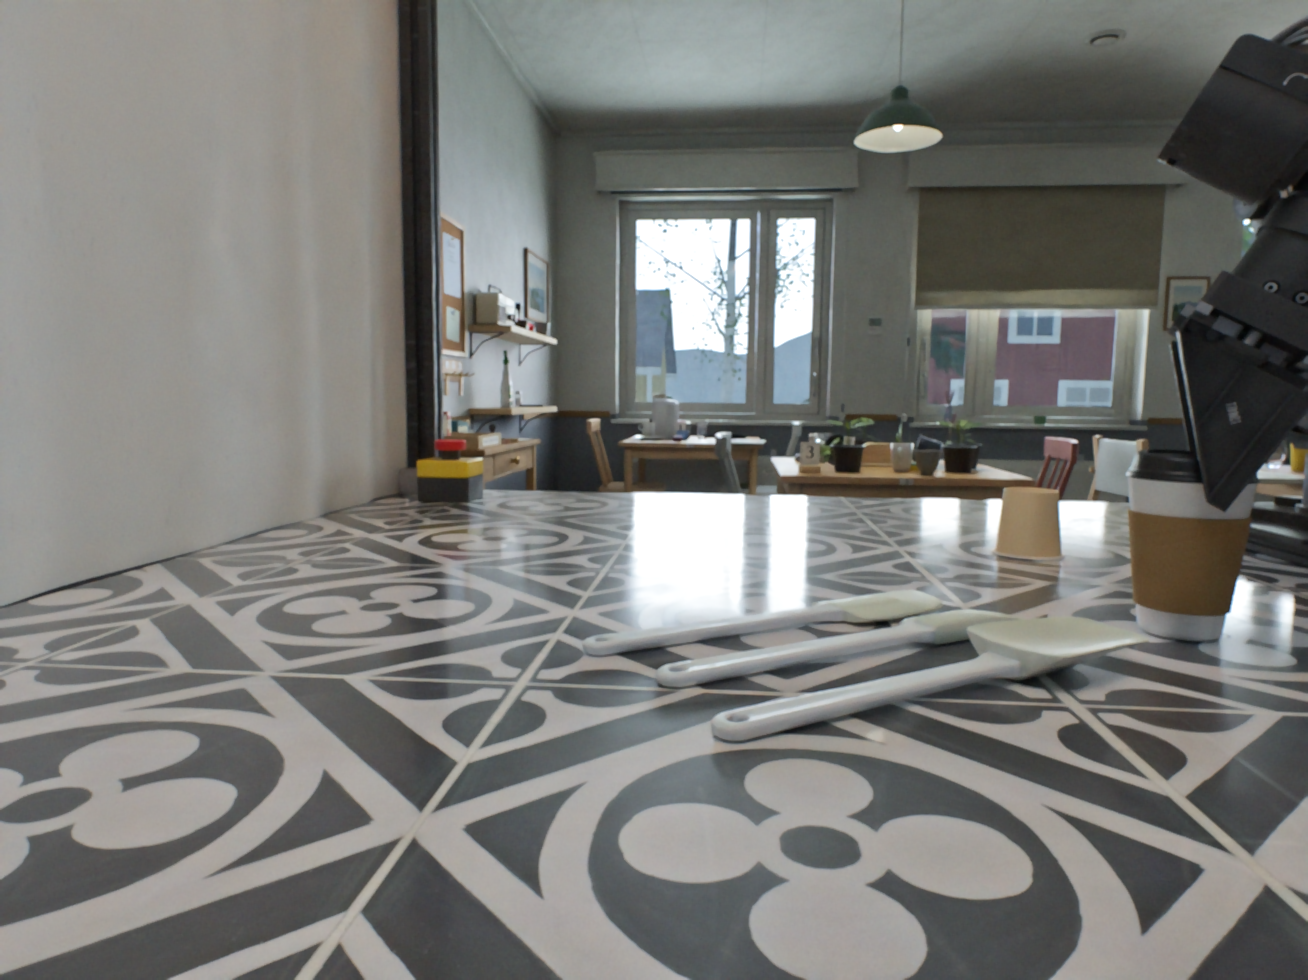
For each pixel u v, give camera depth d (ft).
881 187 17.471
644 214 18.469
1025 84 15.003
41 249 1.880
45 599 1.834
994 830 0.889
